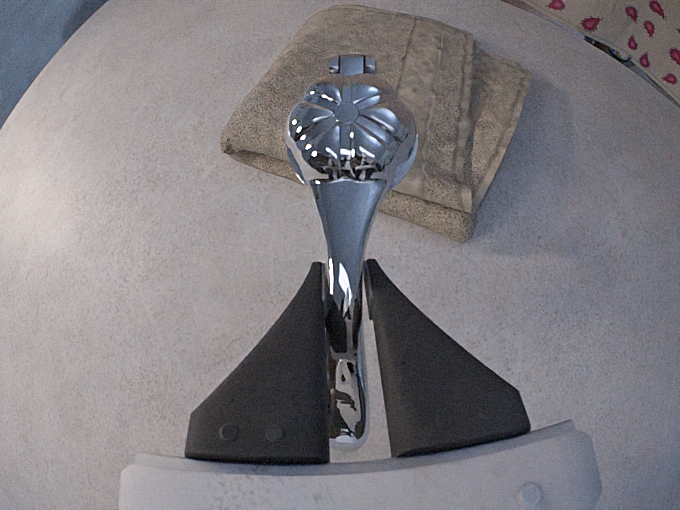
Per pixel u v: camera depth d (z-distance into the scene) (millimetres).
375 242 261
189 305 257
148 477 63
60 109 350
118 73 352
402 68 270
